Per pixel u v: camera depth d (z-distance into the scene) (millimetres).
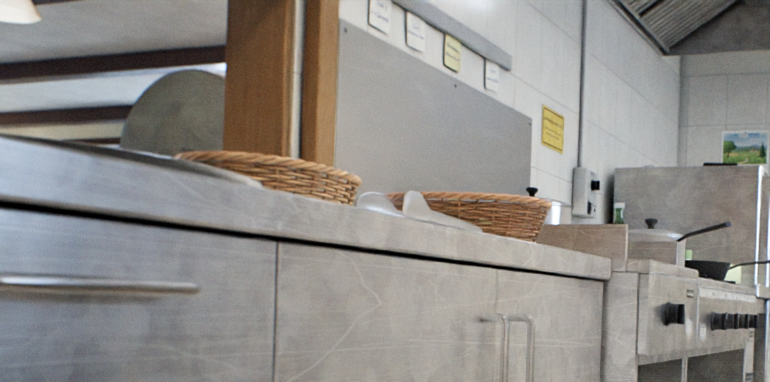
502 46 2728
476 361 1249
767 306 3355
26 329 611
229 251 791
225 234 847
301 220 863
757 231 3454
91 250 657
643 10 3858
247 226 793
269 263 841
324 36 1841
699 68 4710
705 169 3518
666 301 1842
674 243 2115
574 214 3313
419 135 2291
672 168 3560
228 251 790
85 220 652
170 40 6926
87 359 658
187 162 840
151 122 2211
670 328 1881
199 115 2163
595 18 3482
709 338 2244
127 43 7045
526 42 2890
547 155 3090
